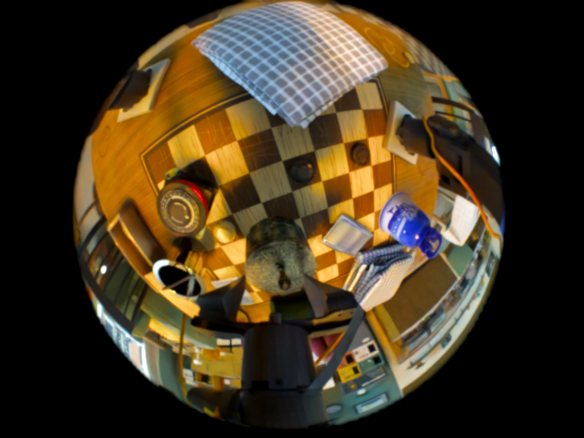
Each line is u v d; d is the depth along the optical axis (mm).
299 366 67
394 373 995
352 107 174
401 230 223
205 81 125
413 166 236
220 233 215
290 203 225
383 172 230
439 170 127
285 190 215
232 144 174
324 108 153
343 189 231
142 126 123
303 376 59
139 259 197
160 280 163
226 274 266
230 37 61
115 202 153
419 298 1585
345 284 341
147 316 522
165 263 151
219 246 236
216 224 213
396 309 1661
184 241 200
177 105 130
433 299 1407
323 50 87
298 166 194
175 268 211
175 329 619
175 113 135
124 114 87
